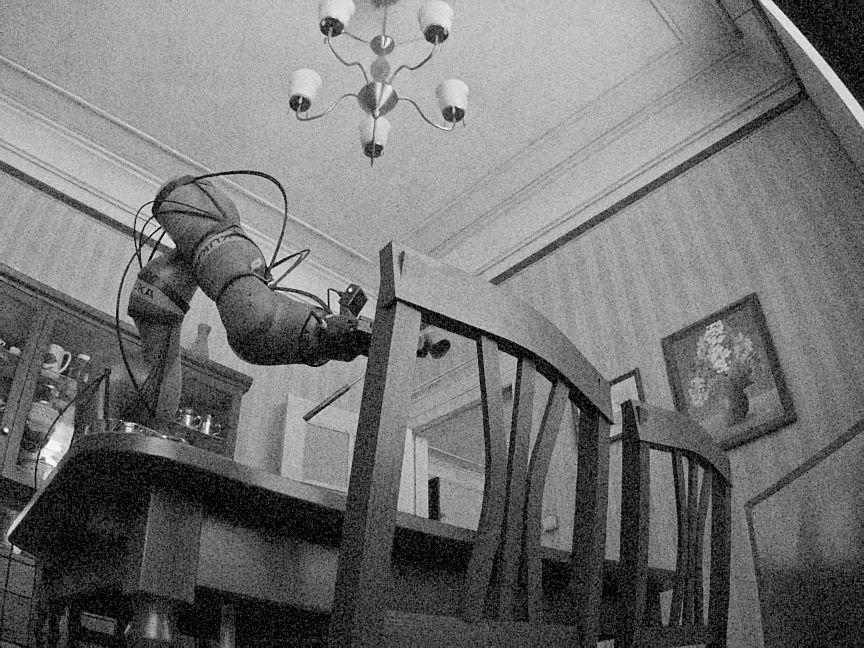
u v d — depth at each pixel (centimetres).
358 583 47.4
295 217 387.3
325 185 365.7
